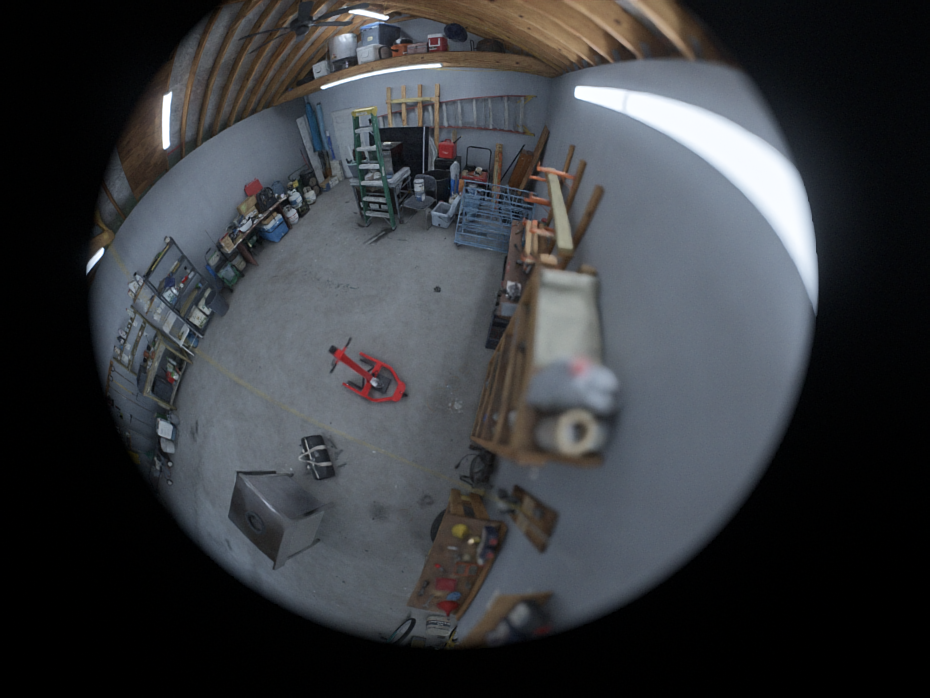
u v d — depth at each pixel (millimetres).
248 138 2525
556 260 958
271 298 2847
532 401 577
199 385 1681
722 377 165
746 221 133
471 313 2771
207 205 2189
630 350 541
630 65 418
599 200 958
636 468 289
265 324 2549
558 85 2024
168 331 1471
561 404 501
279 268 3260
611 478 353
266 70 1446
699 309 284
